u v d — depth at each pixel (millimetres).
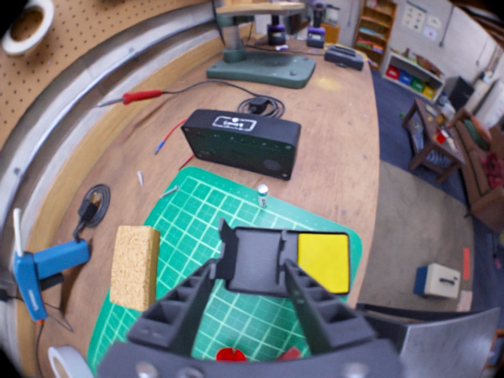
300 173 255
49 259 121
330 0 1701
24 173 128
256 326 163
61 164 231
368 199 228
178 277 192
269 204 232
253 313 170
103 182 278
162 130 328
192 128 212
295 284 103
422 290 721
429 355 88
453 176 1208
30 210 160
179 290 85
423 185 1195
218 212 231
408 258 935
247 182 253
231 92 374
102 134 302
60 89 159
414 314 343
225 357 139
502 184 519
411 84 1973
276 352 146
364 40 2029
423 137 1180
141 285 160
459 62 1121
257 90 371
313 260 179
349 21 1925
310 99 345
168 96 401
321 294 89
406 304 783
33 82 82
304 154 271
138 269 169
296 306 96
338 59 434
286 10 211
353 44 2329
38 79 90
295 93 358
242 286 182
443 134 820
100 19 135
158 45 335
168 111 362
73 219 241
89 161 291
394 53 1734
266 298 178
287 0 800
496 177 581
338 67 442
